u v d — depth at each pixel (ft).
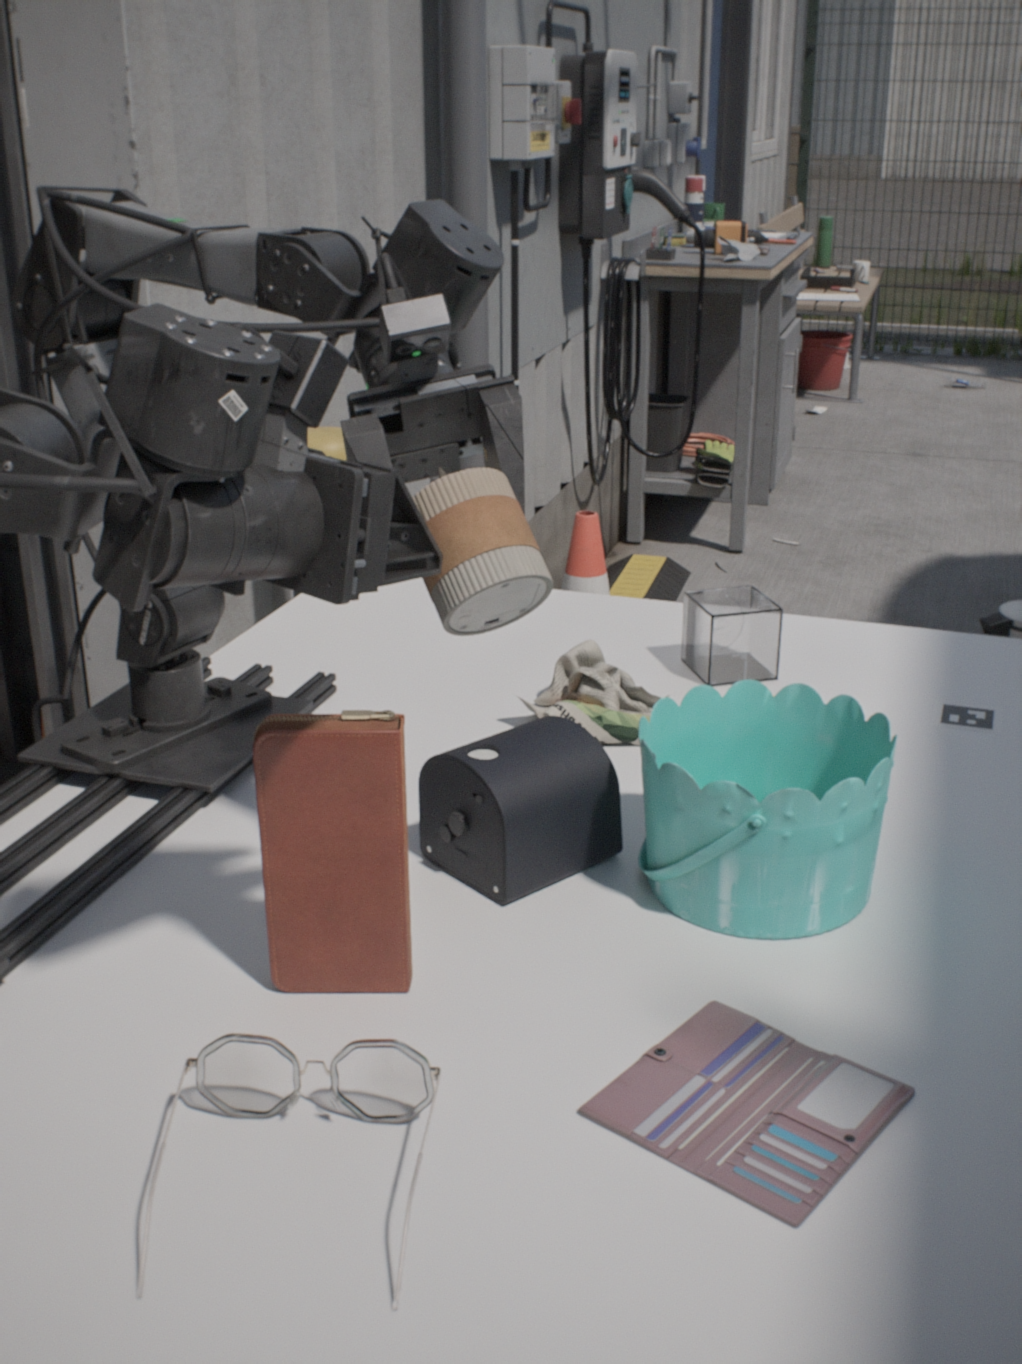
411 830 3.807
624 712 4.415
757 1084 2.823
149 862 3.647
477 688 4.715
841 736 3.625
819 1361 2.200
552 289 11.623
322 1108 2.760
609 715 4.261
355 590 2.529
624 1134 2.675
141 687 4.072
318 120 7.295
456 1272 2.372
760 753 3.744
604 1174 2.590
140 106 5.751
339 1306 2.304
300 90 6.937
